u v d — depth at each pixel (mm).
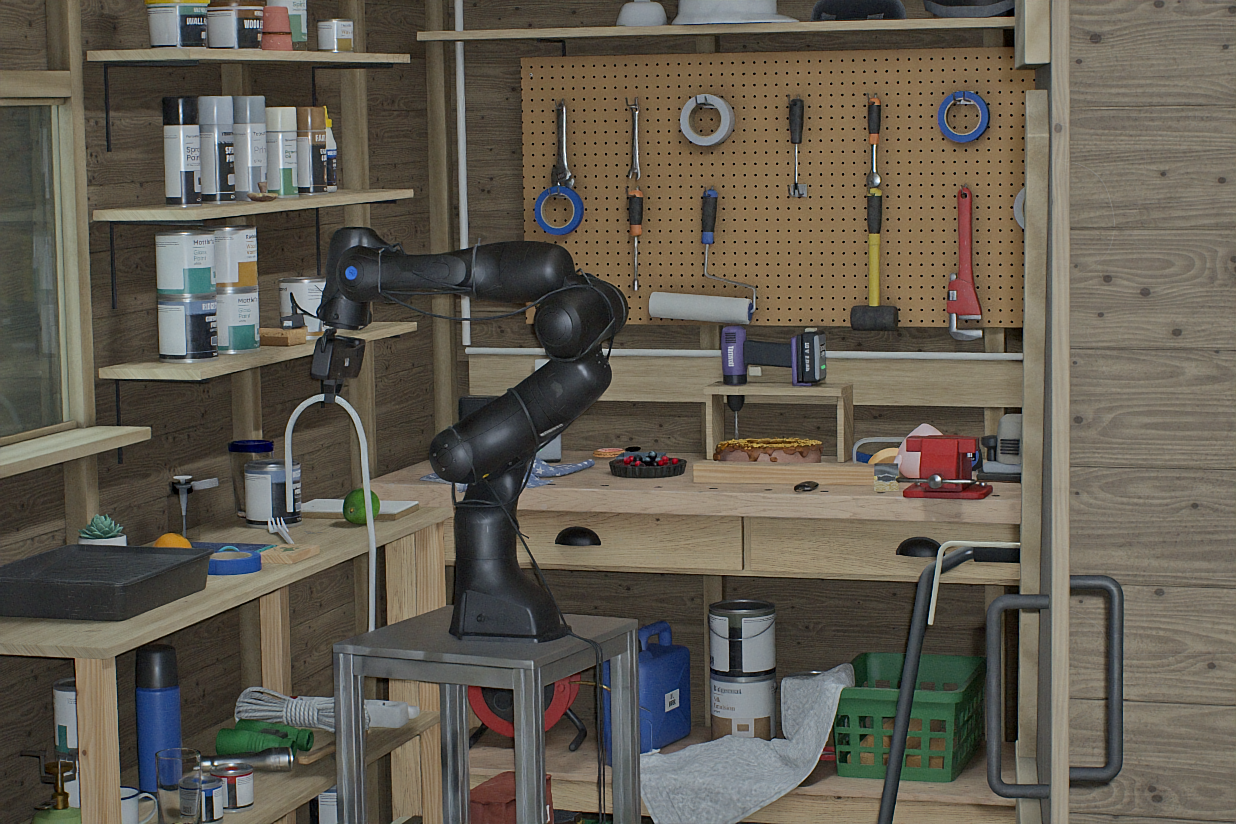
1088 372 2812
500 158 6592
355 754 4975
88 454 4693
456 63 6517
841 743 6082
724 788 5951
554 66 6456
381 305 6337
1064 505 2199
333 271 5050
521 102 6561
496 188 6603
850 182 6280
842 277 6310
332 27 5653
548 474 6097
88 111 4995
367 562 6194
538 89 6474
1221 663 2806
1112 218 2788
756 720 6251
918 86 6209
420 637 5014
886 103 6235
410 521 5360
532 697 4797
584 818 6438
